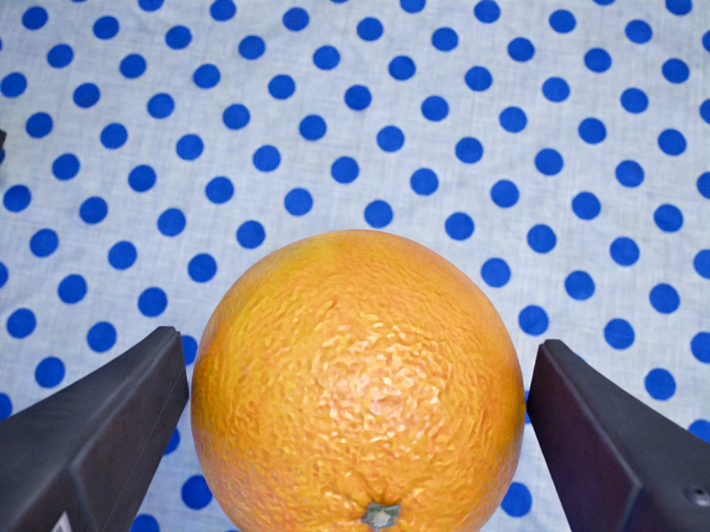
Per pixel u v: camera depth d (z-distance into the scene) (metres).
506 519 0.396
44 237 0.445
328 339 0.085
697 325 0.423
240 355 0.090
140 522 0.399
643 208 0.442
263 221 0.445
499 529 0.395
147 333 0.428
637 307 0.426
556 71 0.468
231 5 0.486
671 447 0.073
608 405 0.082
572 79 0.467
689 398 0.411
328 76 0.470
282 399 0.083
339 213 0.445
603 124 0.458
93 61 0.477
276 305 0.091
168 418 0.099
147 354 0.093
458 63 0.471
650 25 0.476
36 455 0.067
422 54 0.473
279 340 0.087
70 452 0.069
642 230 0.439
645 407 0.082
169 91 0.470
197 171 0.455
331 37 0.478
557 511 0.397
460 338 0.090
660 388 0.413
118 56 0.478
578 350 0.420
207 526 0.398
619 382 0.415
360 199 0.447
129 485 0.083
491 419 0.090
